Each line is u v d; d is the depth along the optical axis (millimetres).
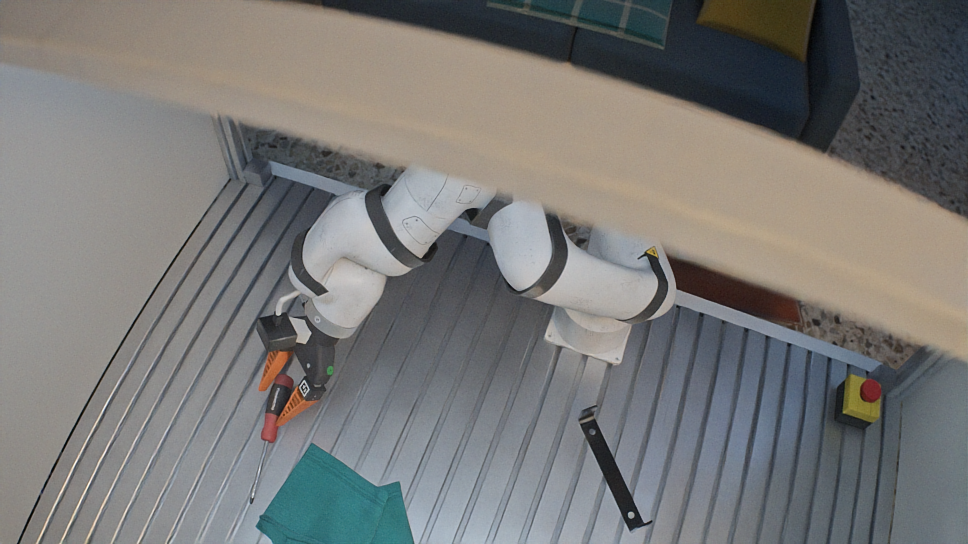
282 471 954
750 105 2042
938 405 931
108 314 987
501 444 1003
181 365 1044
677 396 1060
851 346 2019
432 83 159
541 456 996
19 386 796
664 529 942
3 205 684
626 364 1086
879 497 971
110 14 175
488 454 1005
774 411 1053
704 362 1096
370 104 154
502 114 154
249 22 171
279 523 906
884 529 940
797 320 1986
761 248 143
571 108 157
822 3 2126
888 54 3013
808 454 1013
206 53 163
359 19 172
